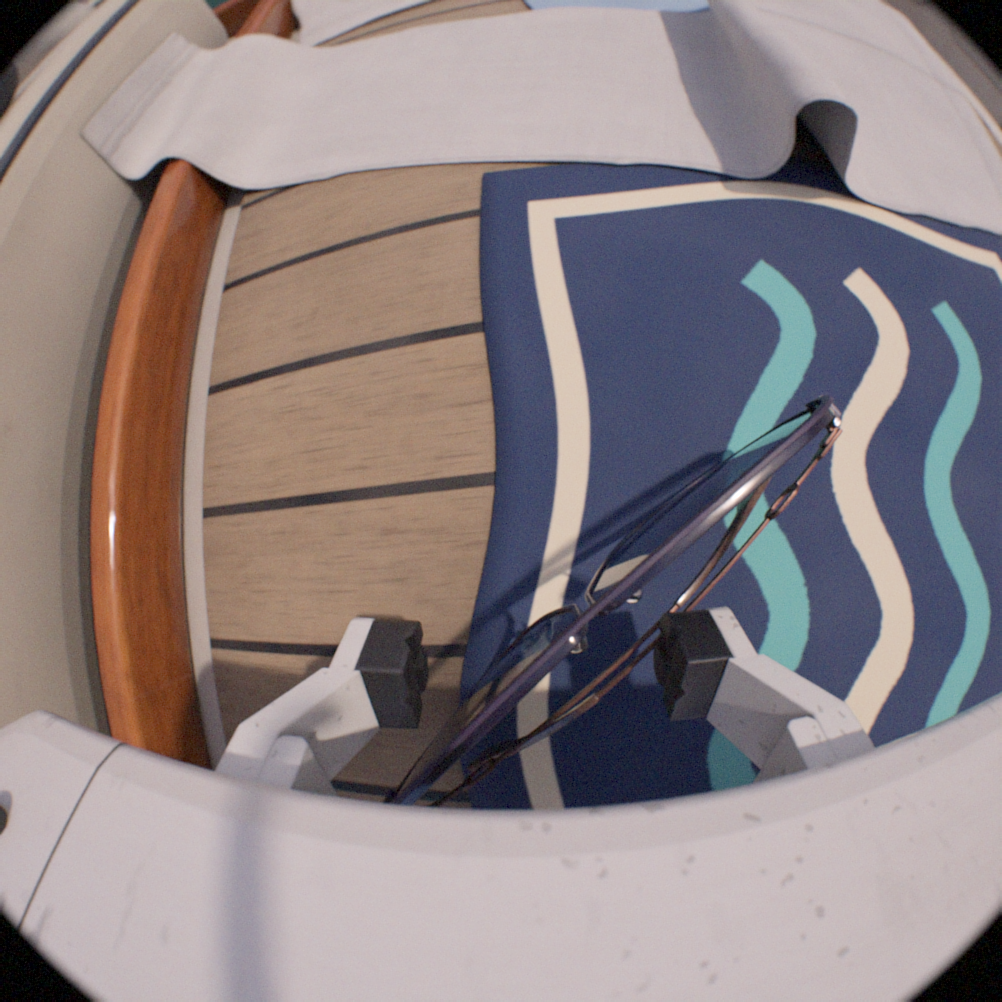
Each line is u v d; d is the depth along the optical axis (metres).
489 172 0.151
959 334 0.112
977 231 0.112
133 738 0.113
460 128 0.156
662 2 0.153
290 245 0.164
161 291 0.147
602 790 0.118
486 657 0.129
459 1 0.181
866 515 0.115
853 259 0.124
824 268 0.126
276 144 0.175
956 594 0.104
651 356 0.132
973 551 0.104
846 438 0.119
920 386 0.115
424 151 0.157
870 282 0.122
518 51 0.159
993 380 0.107
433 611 0.135
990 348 0.109
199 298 0.171
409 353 0.147
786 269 0.128
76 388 0.146
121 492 0.129
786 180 0.131
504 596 0.131
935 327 0.115
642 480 0.128
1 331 0.102
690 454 0.127
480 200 0.151
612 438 0.131
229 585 0.149
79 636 0.138
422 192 0.156
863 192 0.121
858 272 0.123
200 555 0.158
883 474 0.115
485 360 0.142
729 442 0.126
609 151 0.142
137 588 0.131
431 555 0.137
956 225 0.115
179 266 0.156
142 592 0.133
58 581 0.131
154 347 0.145
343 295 0.155
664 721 0.118
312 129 0.173
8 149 0.079
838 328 0.123
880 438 0.116
